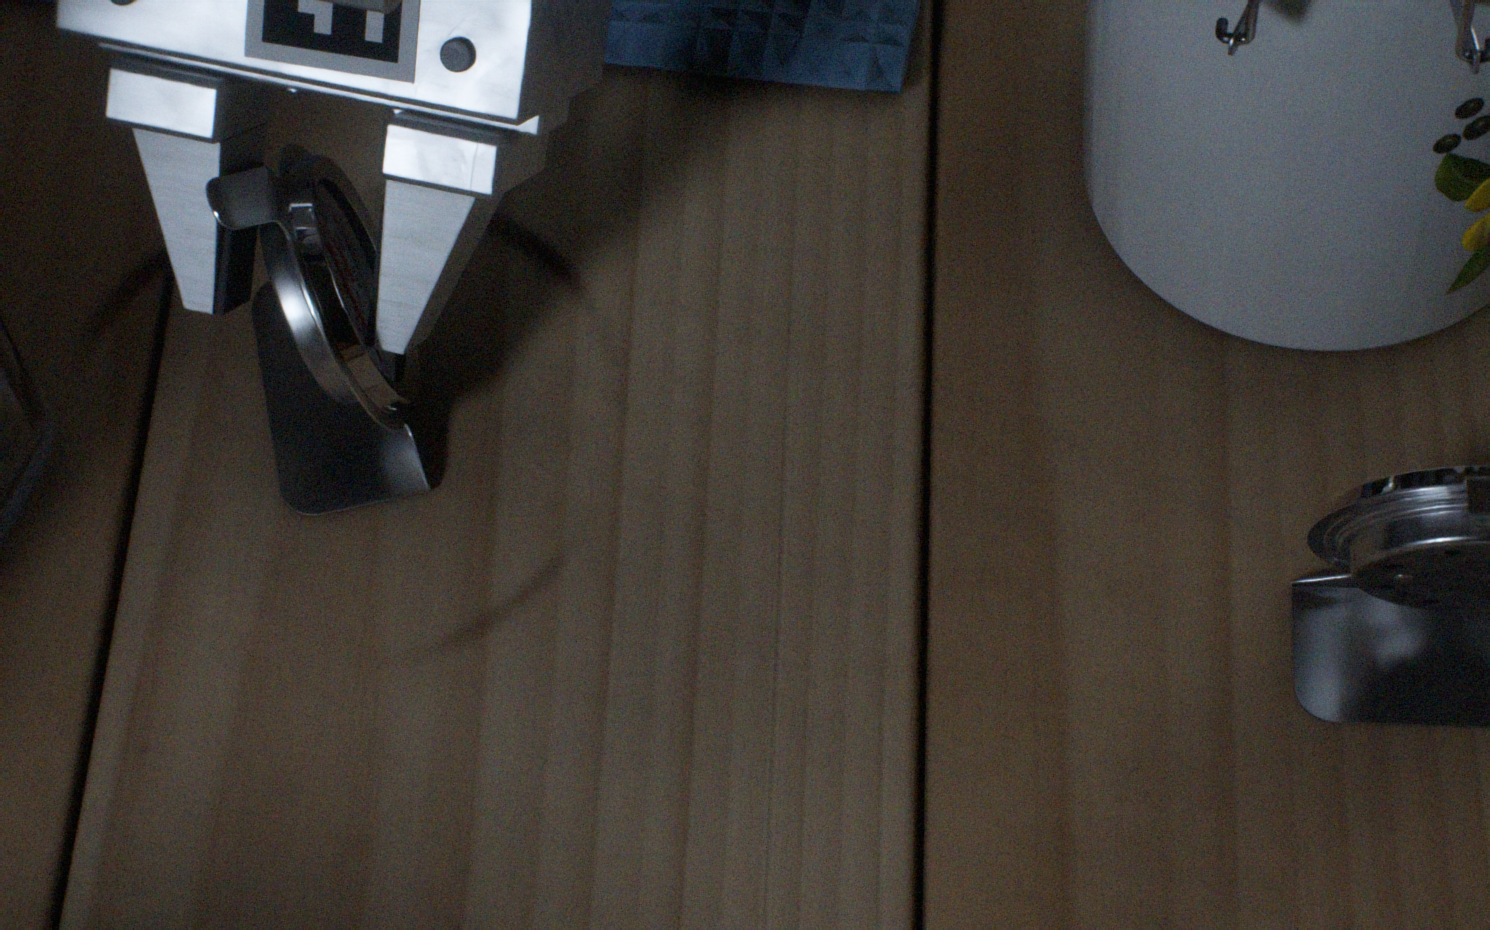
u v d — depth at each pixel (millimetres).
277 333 651
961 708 597
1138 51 585
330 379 604
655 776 593
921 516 622
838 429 632
